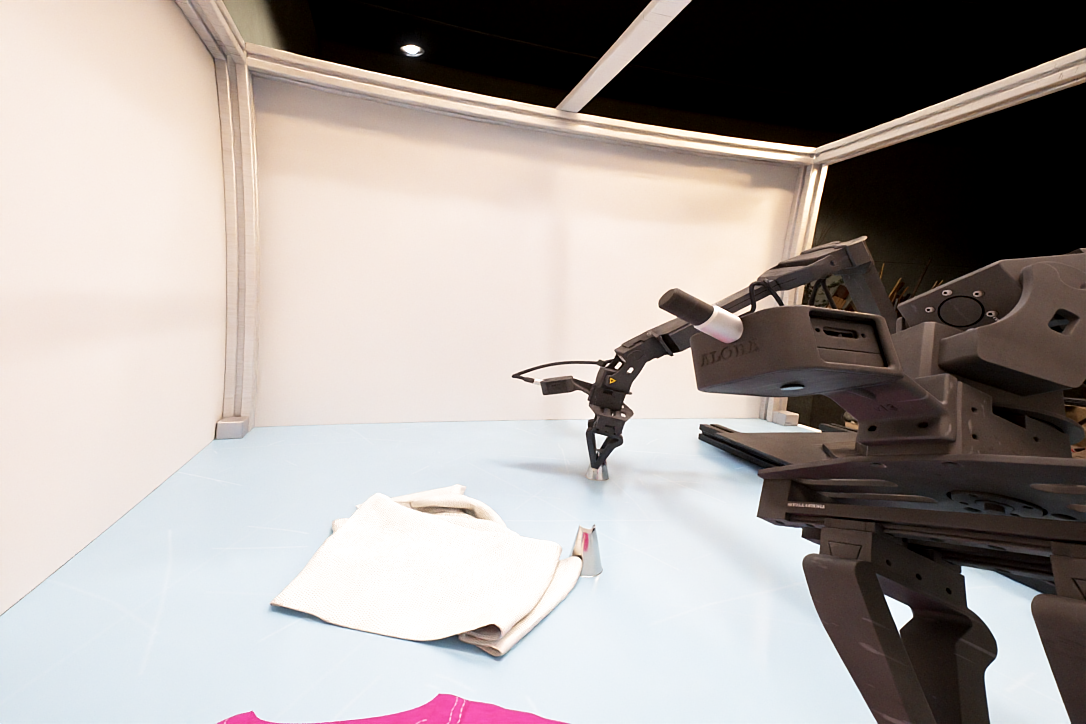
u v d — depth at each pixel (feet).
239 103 2.873
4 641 1.344
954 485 0.610
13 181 1.324
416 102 3.115
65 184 1.511
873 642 0.572
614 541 1.866
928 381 0.618
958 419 0.584
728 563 1.775
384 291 3.305
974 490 0.605
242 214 2.953
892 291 26.520
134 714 1.126
